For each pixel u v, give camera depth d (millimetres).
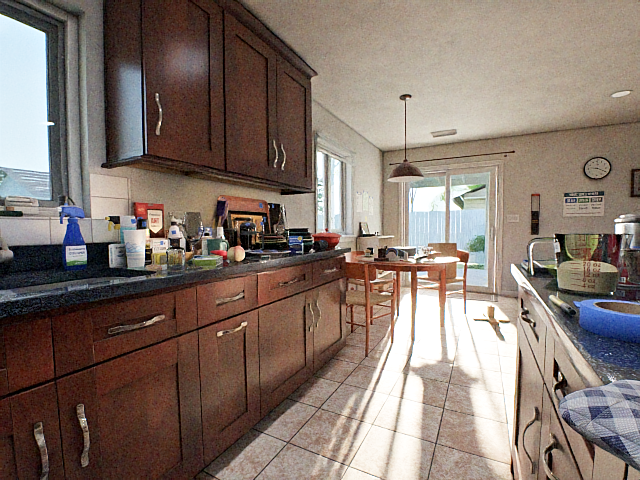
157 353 1019
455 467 1313
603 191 3988
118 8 1343
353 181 4166
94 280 1219
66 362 787
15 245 1141
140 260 1282
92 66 1367
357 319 3525
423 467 1318
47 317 752
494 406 1764
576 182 4128
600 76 2646
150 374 1006
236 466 1336
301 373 1855
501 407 1752
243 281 1390
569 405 226
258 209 2418
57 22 1318
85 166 1381
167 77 1369
